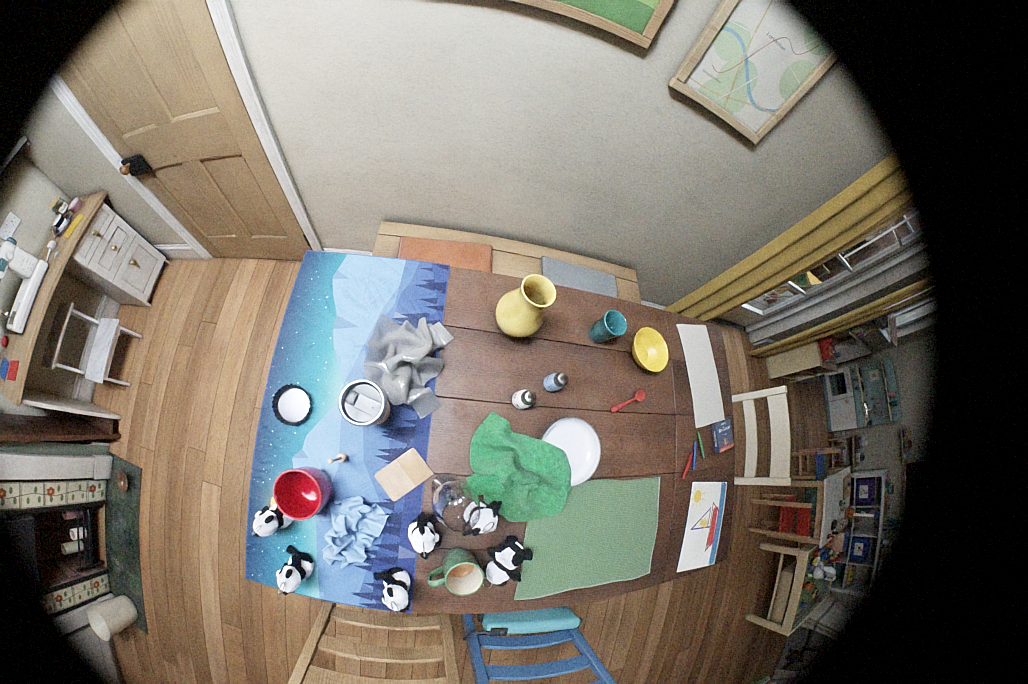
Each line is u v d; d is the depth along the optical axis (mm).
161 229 1142
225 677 722
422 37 456
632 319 793
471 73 548
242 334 1368
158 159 696
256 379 1312
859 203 344
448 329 711
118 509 921
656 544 597
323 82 563
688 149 605
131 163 644
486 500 592
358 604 490
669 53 365
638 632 1079
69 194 666
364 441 609
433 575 506
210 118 599
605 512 615
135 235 1063
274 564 491
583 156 751
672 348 785
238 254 1451
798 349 1466
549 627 582
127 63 290
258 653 843
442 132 743
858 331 960
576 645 563
